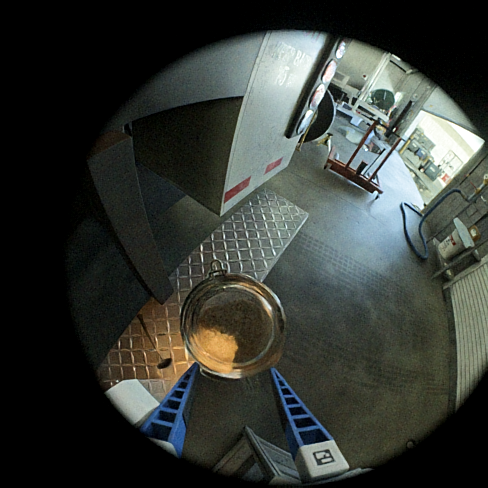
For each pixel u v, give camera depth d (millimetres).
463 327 1489
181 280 513
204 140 430
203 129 405
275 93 384
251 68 248
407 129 4942
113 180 147
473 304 1477
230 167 482
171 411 78
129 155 148
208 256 585
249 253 644
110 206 162
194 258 564
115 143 121
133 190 187
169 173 590
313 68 406
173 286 494
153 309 437
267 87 338
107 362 300
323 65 398
